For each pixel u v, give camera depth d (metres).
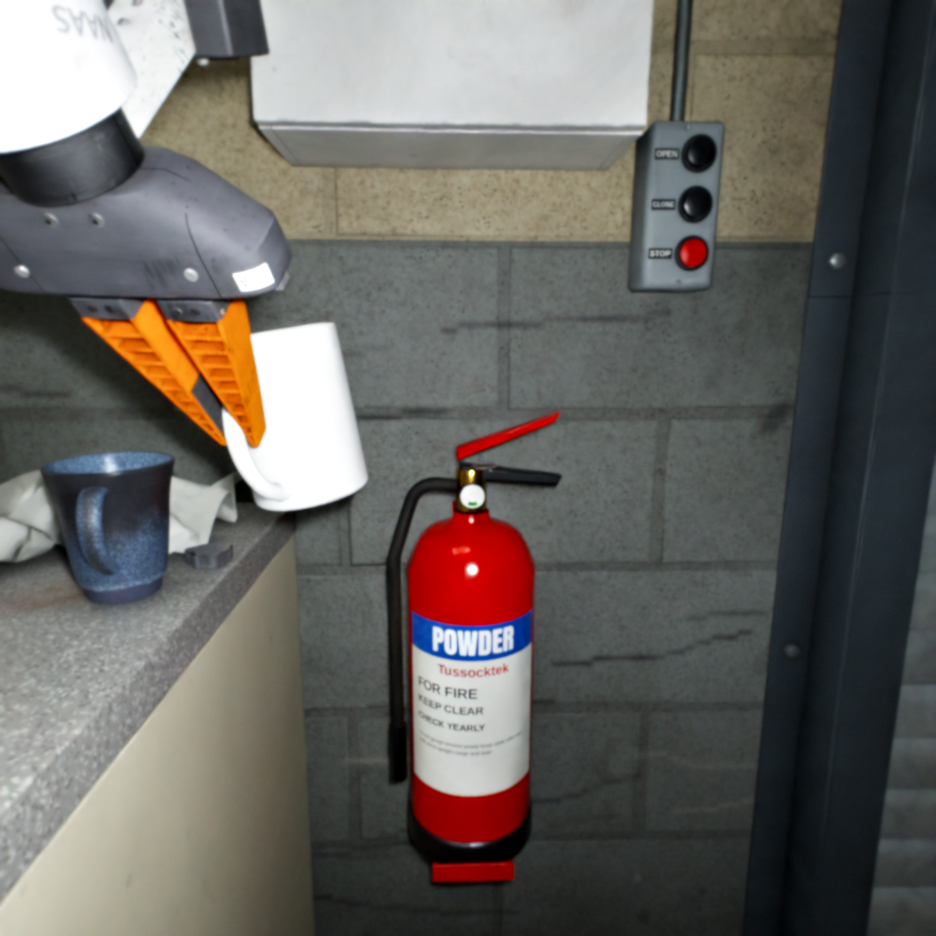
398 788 0.884
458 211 0.734
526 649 0.695
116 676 0.381
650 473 0.807
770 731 0.881
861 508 0.751
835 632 0.802
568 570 0.831
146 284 0.282
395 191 0.727
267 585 0.676
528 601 0.687
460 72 0.568
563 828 0.908
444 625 0.660
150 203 0.251
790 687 0.869
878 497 0.748
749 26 0.709
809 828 0.866
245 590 0.601
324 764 0.873
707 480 0.811
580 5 0.561
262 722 0.656
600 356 0.774
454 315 0.758
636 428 0.795
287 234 0.733
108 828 0.359
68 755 0.321
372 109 0.571
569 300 0.759
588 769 0.891
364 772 0.877
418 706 0.705
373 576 0.821
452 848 0.708
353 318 0.754
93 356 0.751
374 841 0.901
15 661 0.399
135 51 0.275
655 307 0.765
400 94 0.569
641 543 0.826
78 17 0.212
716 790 0.906
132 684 0.385
